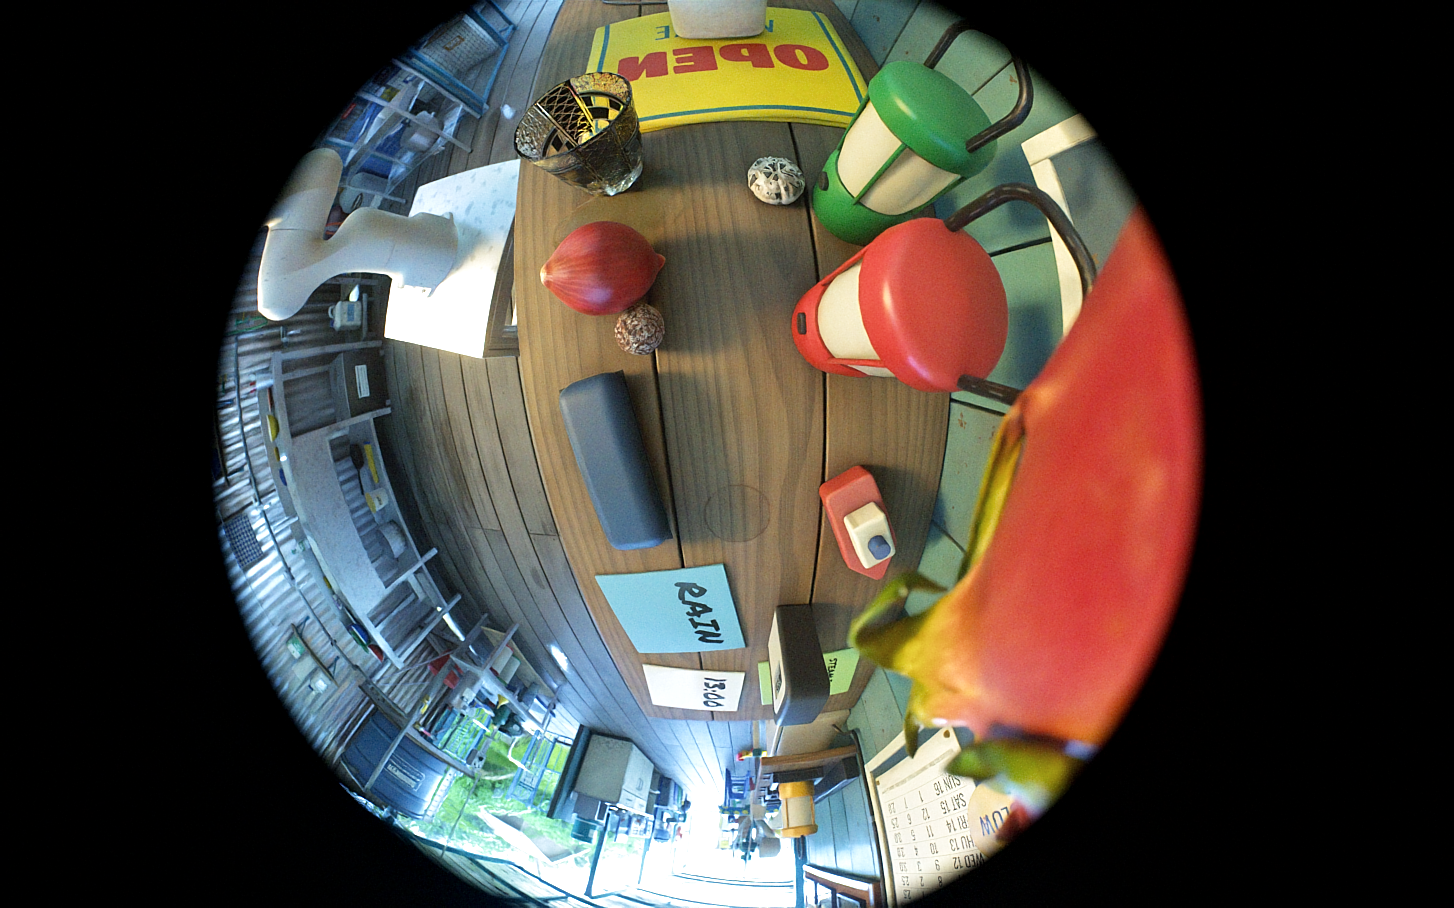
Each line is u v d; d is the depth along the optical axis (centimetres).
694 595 29.6
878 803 16.6
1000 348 7.5
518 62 50.0
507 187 31.9
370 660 82.9
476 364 111.3
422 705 75.8
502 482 128.3
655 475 26.2
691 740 208.5
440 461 129.1
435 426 122.7
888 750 20.7
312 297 58.2
